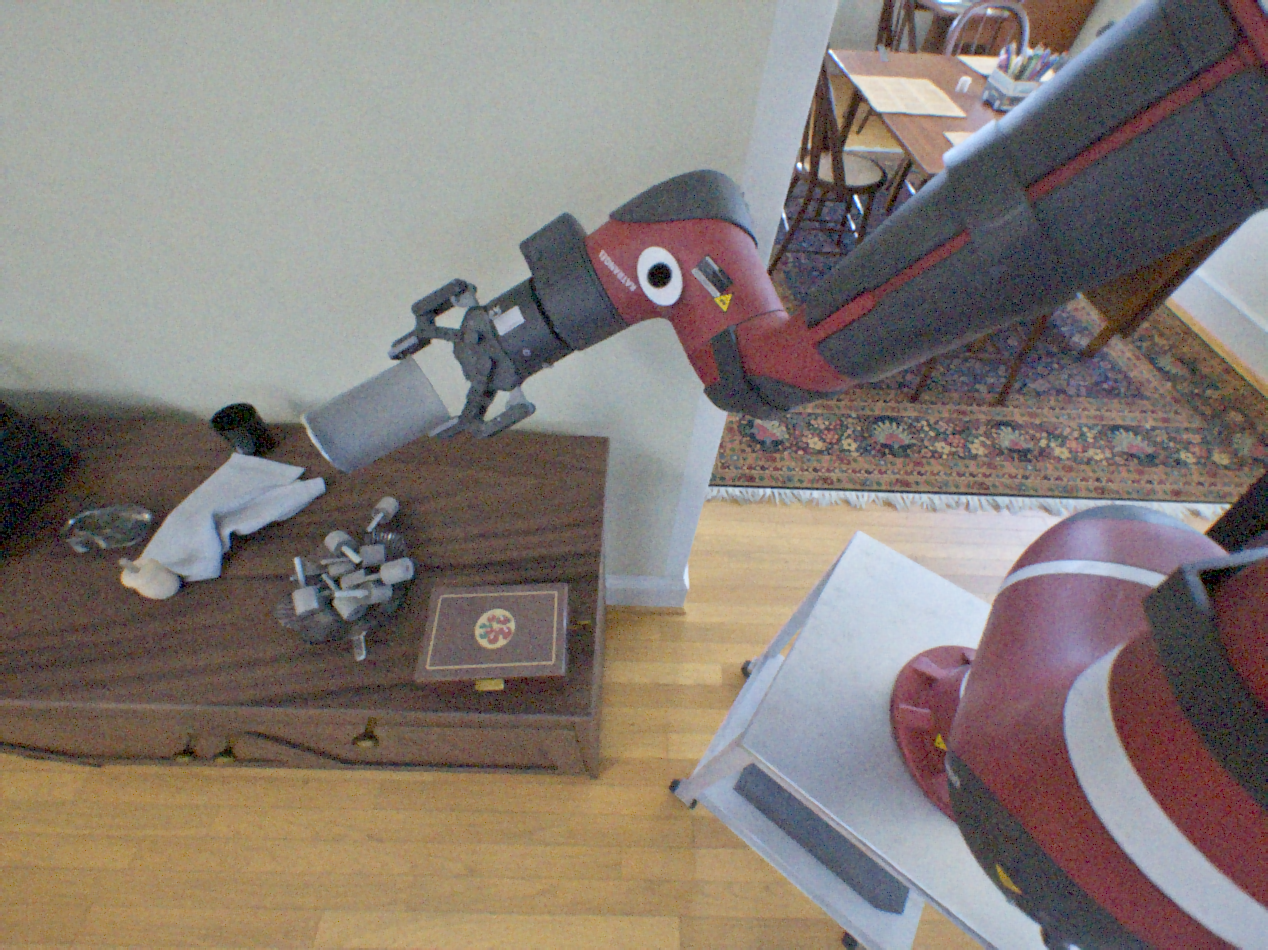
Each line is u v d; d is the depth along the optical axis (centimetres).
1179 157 17.5
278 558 65.7
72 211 56.9
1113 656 19.9
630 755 121.0
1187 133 17.1
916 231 24.6
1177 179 17.9
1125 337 208.9
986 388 206.6
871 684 61.5
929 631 65.9
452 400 80.1
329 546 62.1
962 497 171.0
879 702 60.3
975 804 26.6
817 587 86.9
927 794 54.4
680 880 107.1
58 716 67.7
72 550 65.3
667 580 131.5
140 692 55.3
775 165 51.8
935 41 374.8
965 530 164.2
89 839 107.7
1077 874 20.5
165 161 52.5
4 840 107.1
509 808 113.7
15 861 105.1
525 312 41.3
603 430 85.2
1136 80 17.6
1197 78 16.8
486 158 51.8
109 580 63.0
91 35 44.4
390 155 51.7
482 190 54.3
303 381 77.3
